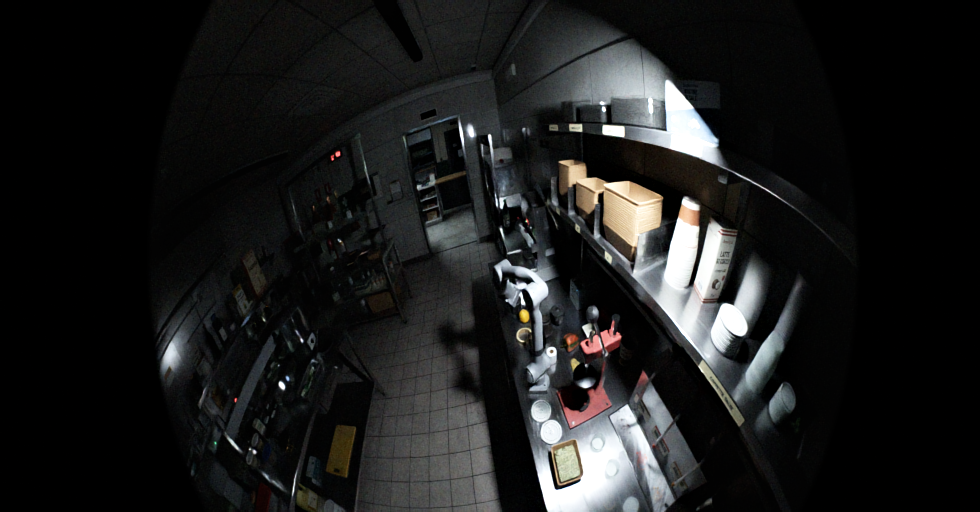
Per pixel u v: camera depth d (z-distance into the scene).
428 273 3.768
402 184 3.533
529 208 1.579
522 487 1.177
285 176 2.597
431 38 1.492
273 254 2.314
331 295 2.449
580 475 0.561
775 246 0.188
